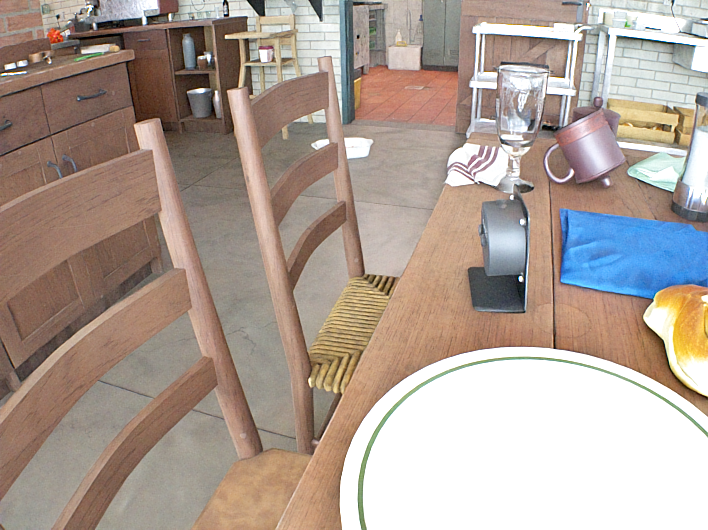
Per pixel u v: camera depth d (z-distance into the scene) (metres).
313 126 4.131
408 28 7.052
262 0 3.835
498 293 0.514
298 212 2.579
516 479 0.311
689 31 3.028
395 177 3.015
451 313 0.489
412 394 0.363
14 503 1.063
